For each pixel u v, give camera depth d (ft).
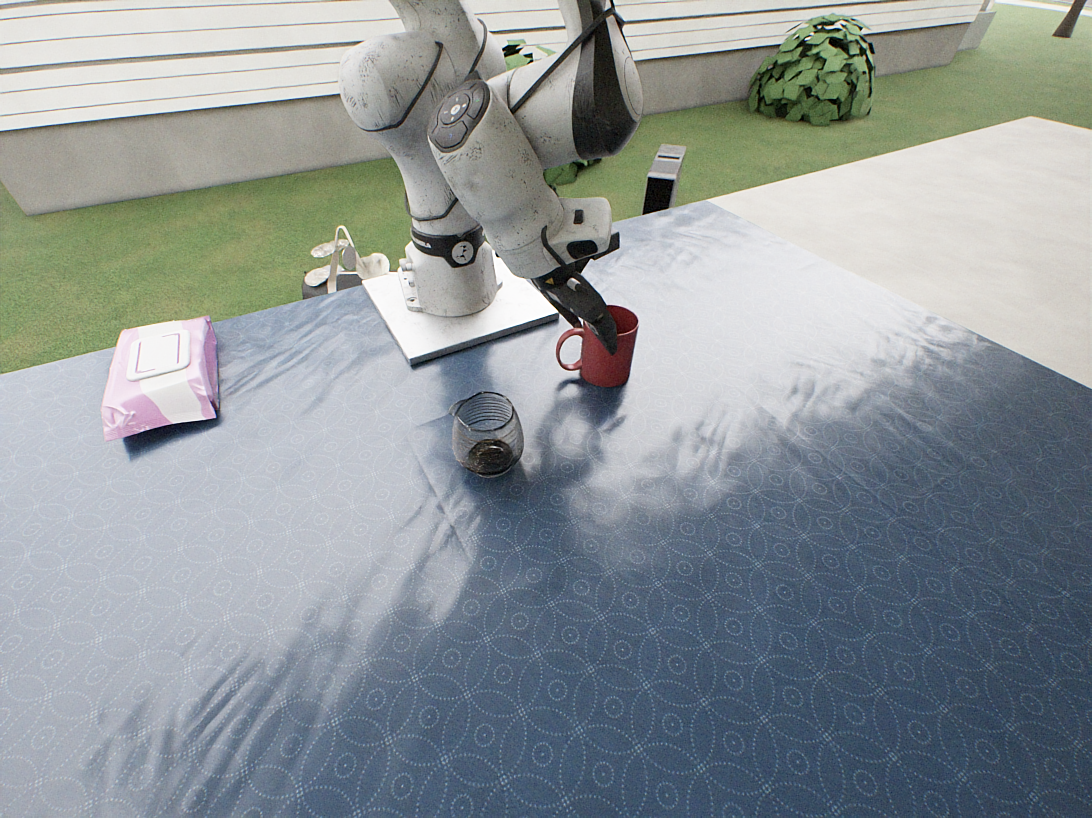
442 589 1.697
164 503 1.940
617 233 1.940
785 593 1.693
